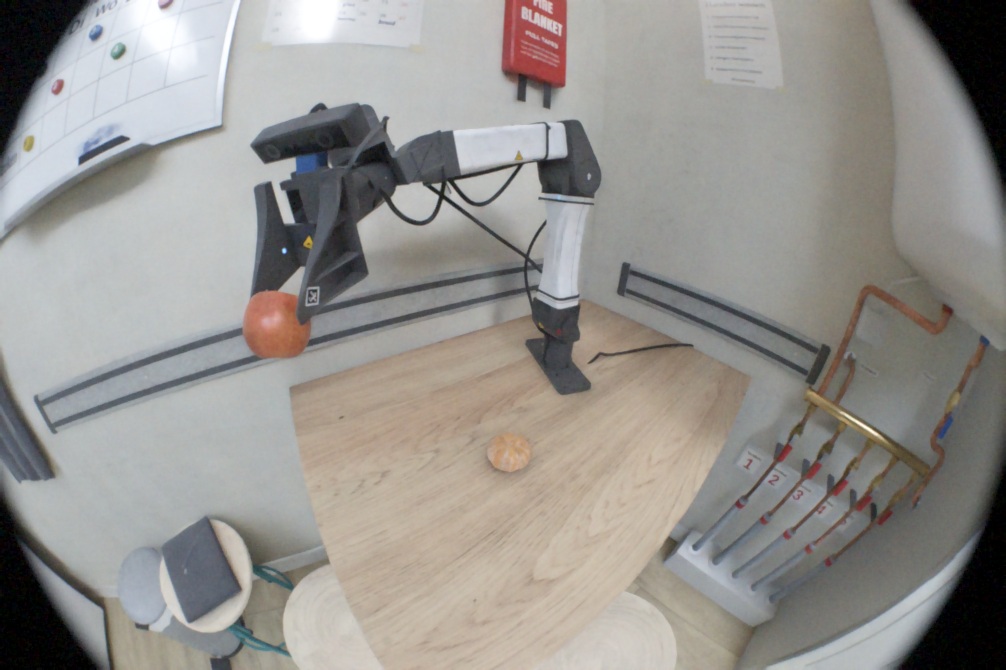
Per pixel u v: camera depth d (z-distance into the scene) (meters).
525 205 0.711
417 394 0.525
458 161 0.321
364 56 0.353
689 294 0.691
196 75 0.181
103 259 0.184
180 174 0.251
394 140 0.467
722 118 0.474
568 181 0.419
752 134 0.431
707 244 0.626
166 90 0.155
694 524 0.777
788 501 0.491
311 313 0.215
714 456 0.386
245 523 0.519
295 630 0.271
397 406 0.492
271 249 0.225
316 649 0.251
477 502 0.339
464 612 0.210
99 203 0.145
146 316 0.279
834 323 0.386
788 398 0.507
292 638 0.253
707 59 0.423
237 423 0.460
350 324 0.551
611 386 0.566
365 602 0.203
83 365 0.174
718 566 0.611
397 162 0.281
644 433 0.448
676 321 0.754
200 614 0.186
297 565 0.670
